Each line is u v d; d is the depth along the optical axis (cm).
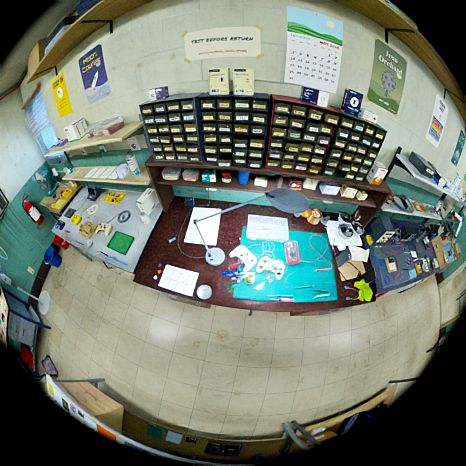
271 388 69.6
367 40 25.7
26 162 93.3
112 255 91.1
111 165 117.7
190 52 54.0
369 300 59.9
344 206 106.4
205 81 65.3
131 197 131.3
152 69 61.0
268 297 74.2
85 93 68.4
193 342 107.1
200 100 60.5
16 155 72.4
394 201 76.0
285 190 63.7
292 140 71.0
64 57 40.5
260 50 49.8
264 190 90.9
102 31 36.4
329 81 51.7
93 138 75.3
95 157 113.2
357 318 101.4
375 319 91.8
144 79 65.3
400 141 55.5
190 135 80.2
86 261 156.3
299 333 106.6
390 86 37.2
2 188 54.4
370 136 53.2
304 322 113.6
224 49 51.9
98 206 124.5
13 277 56.7
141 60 56.5
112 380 59.6
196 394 67.5
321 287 74.0
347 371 60.6
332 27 29.8
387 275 66.4
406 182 72.2
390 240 84.8
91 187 127.4
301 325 112.0
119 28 38.3
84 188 146.1
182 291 77.8
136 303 129.6
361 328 91.4
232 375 83.6
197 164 81.3
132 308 125.1
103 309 117.8
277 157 72.6
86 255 149.2
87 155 112.5
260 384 74.5
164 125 77.5
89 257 154.1
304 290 74.5
